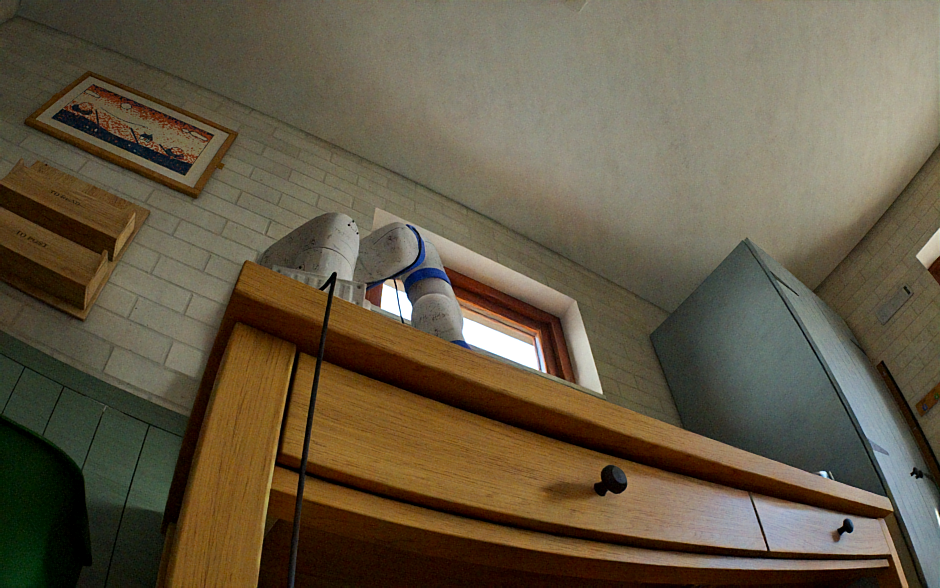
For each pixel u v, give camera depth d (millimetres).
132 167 1287
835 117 1939
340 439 442
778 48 1757
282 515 420
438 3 1667
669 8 1682
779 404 1579
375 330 509
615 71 1844
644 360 2119
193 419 558
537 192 2164
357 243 753
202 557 306
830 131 1985
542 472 541
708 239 2346
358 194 1829
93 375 880
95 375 883
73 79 1389
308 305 483
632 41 1768
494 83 1866
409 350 515
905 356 1943
